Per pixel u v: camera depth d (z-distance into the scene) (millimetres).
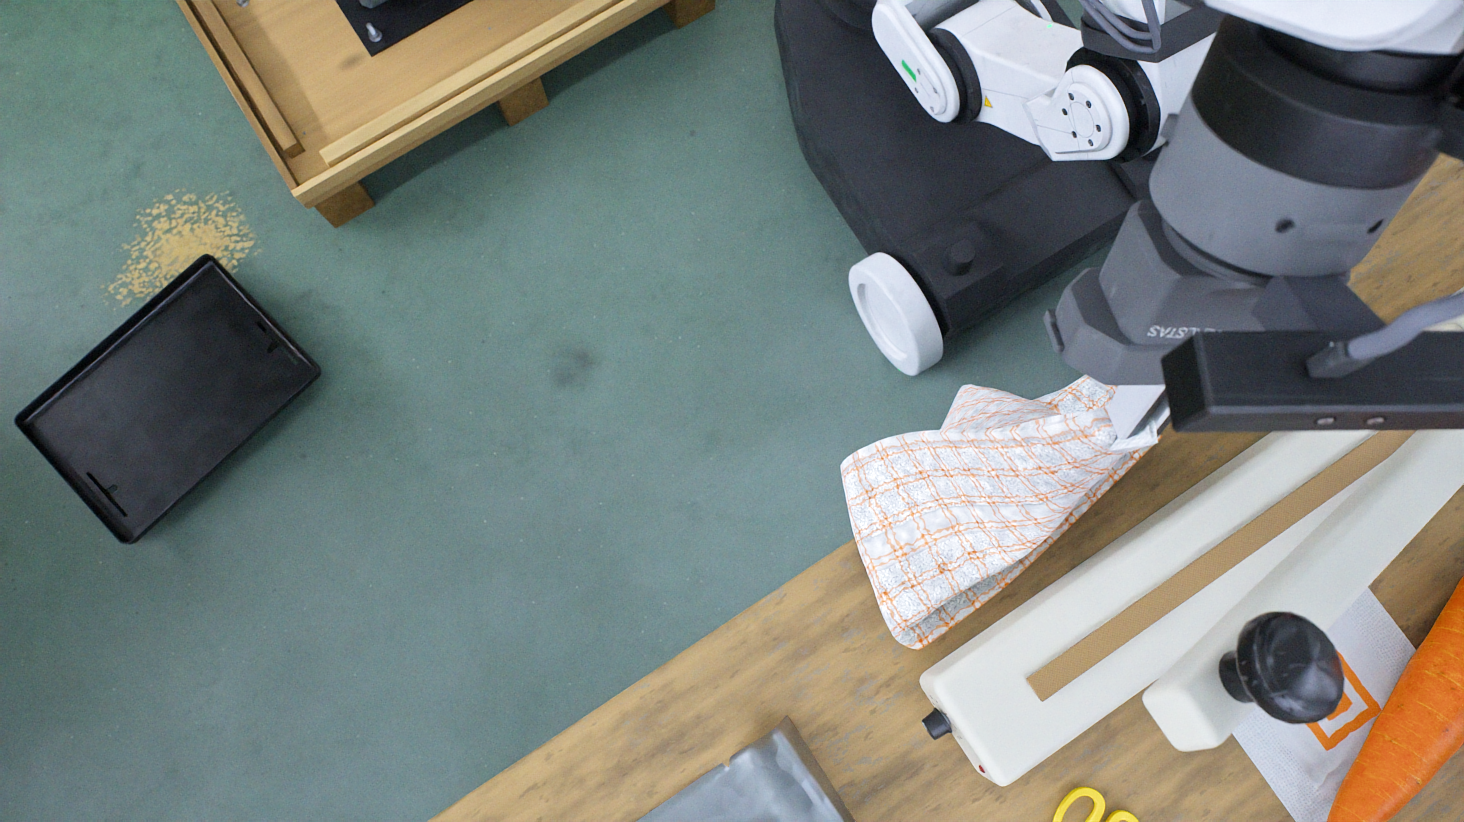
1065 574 703
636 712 698
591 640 1509
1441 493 525
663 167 1667
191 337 1561
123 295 1620
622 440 1572
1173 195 374
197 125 1681
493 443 1571
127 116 1684
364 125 1531
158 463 1520
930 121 1499
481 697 1492
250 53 1589
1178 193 371
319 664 1501
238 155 1670
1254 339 330
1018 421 611
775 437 1573
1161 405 474
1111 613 647
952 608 709
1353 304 349
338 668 1500
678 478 1560
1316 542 491
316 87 1577
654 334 1607
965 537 682
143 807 1460
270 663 1502
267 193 1656
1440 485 528
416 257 1634
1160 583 651
